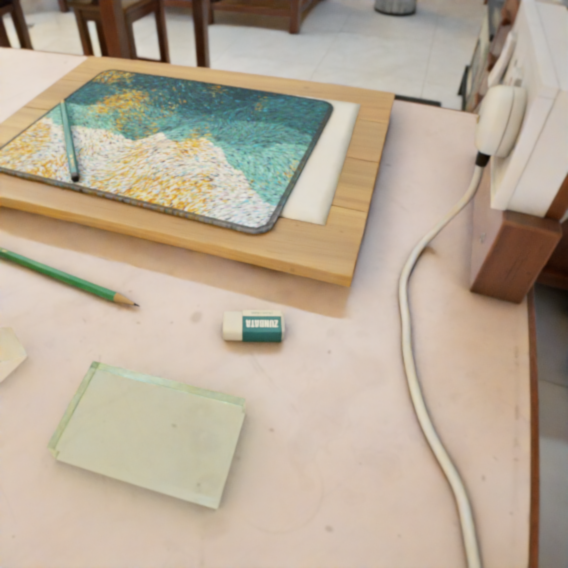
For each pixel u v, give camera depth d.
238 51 2.890
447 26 3.120
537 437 0.269
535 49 0.280
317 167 0.425
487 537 0.233
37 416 0.294
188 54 2.888
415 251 0.372
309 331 0.331
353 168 0.422
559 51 0.281
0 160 0.451
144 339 0.332
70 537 0.244
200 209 0.385
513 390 0.290
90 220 0.394
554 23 0.317
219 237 0.366
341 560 0.231
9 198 0.414
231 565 0.232
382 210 0.418
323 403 0.292
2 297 0.365
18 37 2.623
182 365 0.316
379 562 0.229
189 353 0.322
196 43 2.245
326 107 0.496
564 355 1.302
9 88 0.629
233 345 0.325
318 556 0.233
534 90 0.265
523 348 0.312
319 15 3.313
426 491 0.252
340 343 0.322
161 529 0.245
